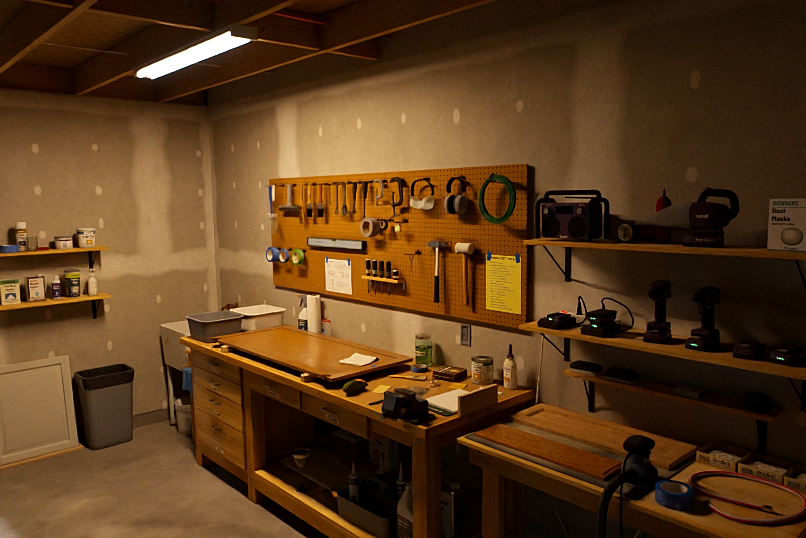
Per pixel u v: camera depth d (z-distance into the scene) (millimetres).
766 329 2265
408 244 3589
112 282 4898
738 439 2371
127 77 4902
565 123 2798
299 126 4336
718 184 2343
